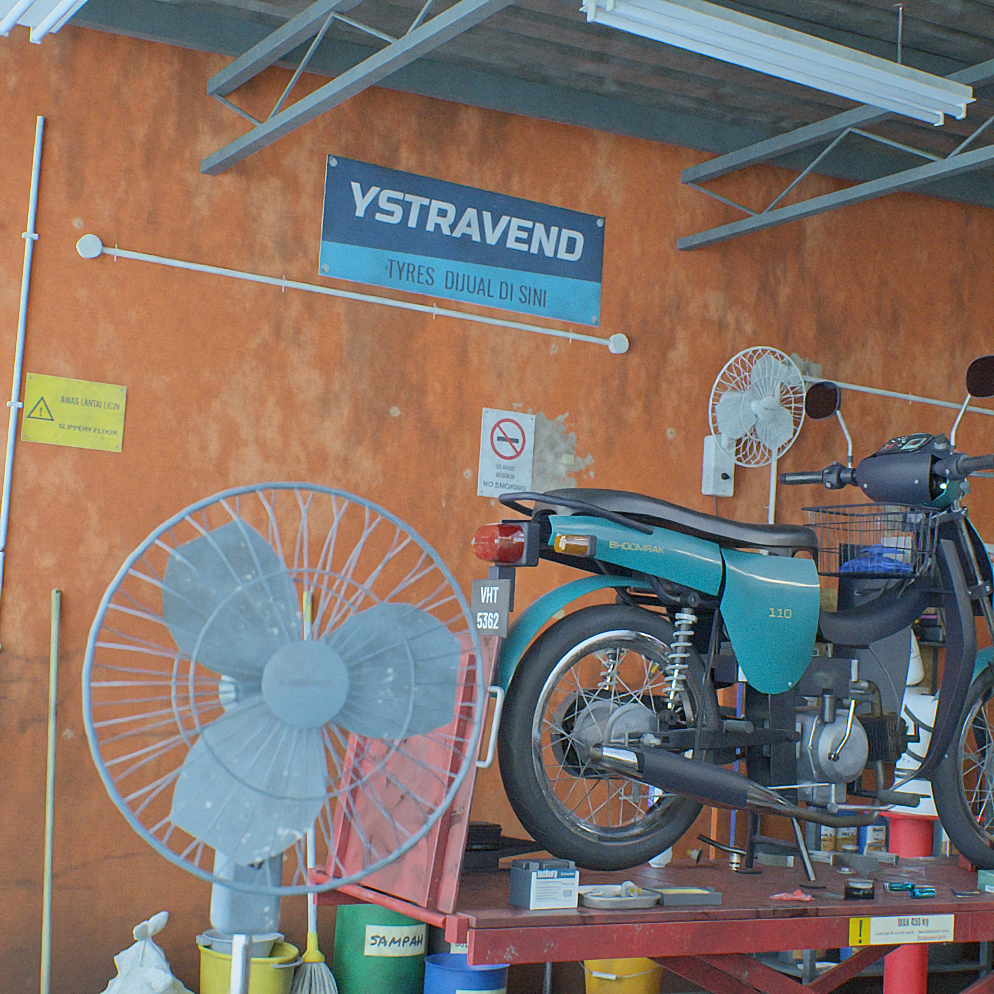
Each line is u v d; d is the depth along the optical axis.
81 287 4.923
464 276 5.608
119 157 5.003
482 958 2.955
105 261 4.965
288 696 1.693
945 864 4.295
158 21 4.772
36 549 4.816
